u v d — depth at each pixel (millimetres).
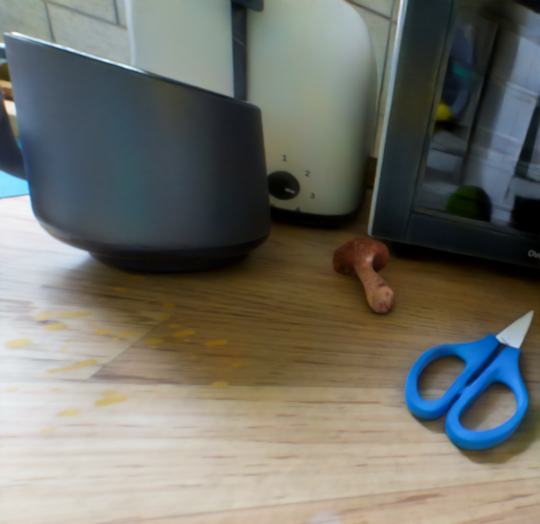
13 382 83
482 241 258
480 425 116
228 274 163
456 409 112
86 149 110
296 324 141
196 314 128
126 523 64
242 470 79
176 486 72
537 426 124
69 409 81
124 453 75
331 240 255
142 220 124
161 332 114
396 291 202
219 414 91
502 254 269
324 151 242
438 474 94
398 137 205
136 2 182
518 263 278
